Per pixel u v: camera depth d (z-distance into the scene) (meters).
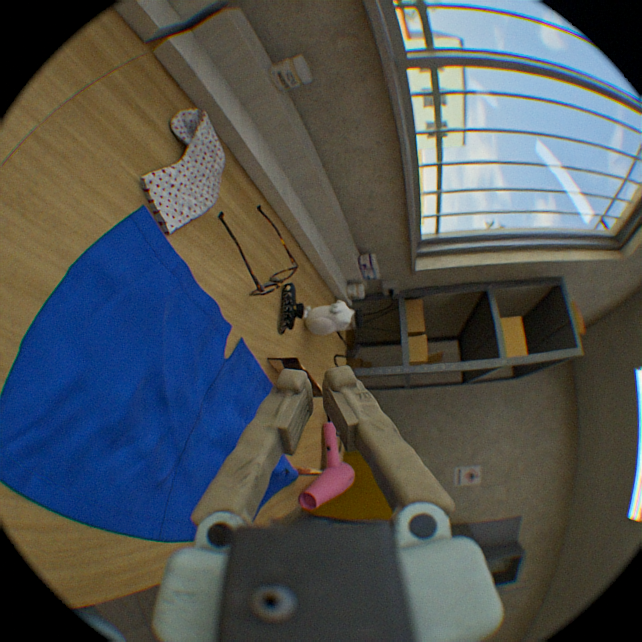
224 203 0.329
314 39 0.232
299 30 0.213
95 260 0.144
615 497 0.666
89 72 0.069
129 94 0.133
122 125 0.143
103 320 0.157
